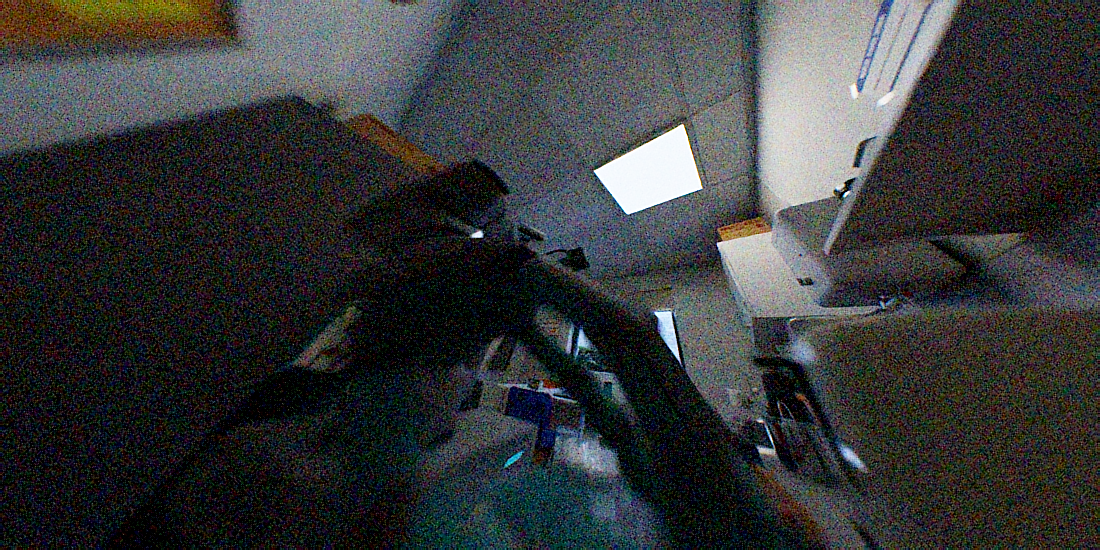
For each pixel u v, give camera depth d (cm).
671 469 5.0
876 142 26.0
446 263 8.8
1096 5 15.4
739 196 149.1
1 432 25.3
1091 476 6.7
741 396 102.0
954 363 9.3
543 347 14.4
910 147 25.2
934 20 17.4
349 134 63.7
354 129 69.7
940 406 8.9
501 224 33.4
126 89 33.3
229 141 45.5
